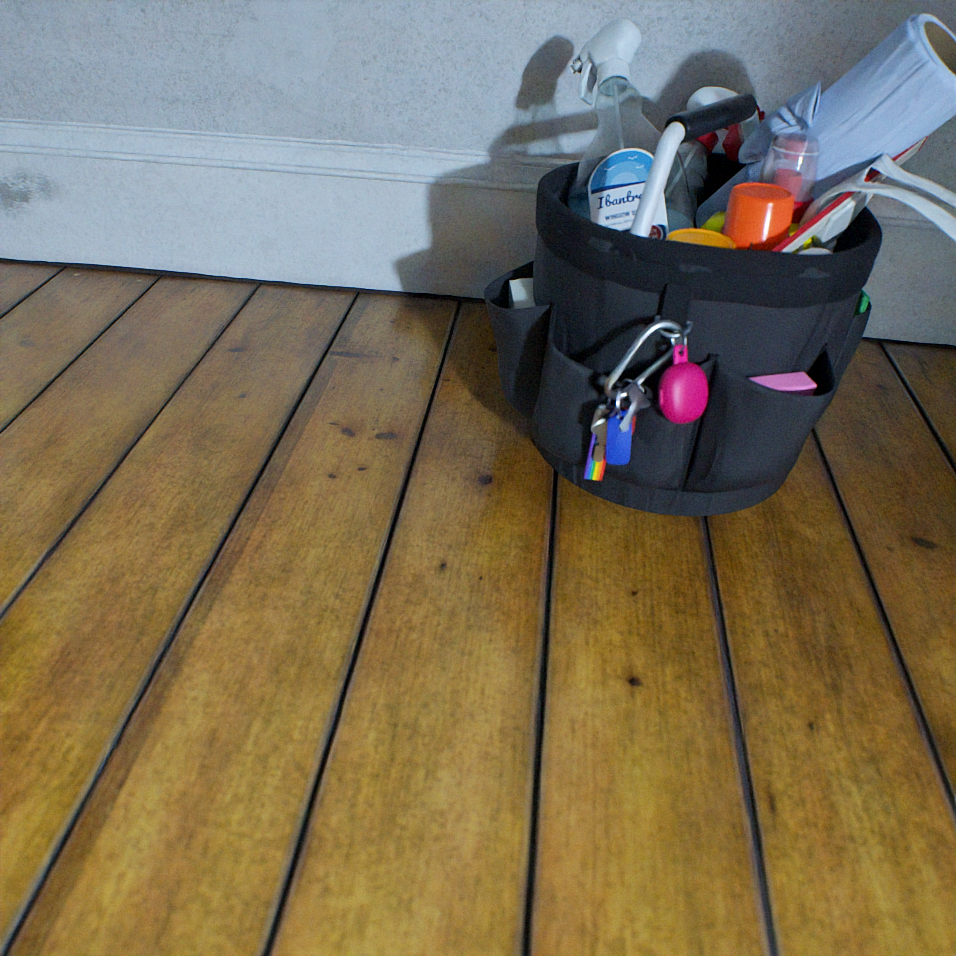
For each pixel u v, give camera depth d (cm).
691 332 71.1
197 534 77.2
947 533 82.9
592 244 71.6
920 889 53.1
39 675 63.3
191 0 103.6
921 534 82.6
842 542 81.0
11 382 96.9
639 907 51.4
